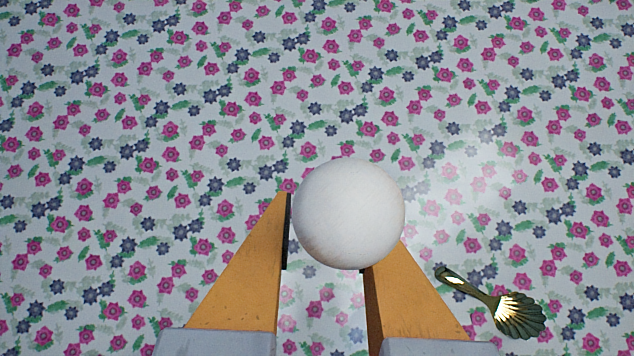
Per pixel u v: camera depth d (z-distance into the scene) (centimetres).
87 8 55.8
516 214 50.0
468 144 51.7
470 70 53.8
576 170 51.0
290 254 49.1
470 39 54.7
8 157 51.6
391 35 54.8
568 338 47.1
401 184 50.8
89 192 50.7
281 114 52.6
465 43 54.5
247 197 50.5
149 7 55.8
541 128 52.1
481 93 53.1
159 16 55.5
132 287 48.4
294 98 53.1
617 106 52.7
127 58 54.3
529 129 52.1
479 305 47.8
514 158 51.4
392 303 14.2
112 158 51.5
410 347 12.4
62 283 48.5
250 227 49.8
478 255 49.0
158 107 52.9
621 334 47.2
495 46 54.4
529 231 49.5
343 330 47.3
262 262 15.4
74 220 50.0
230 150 51.7
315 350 46.9
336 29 55.0
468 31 54.9
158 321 47.6
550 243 49.2
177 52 54.4
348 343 47.1
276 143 51.9
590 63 53.9
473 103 52.8
